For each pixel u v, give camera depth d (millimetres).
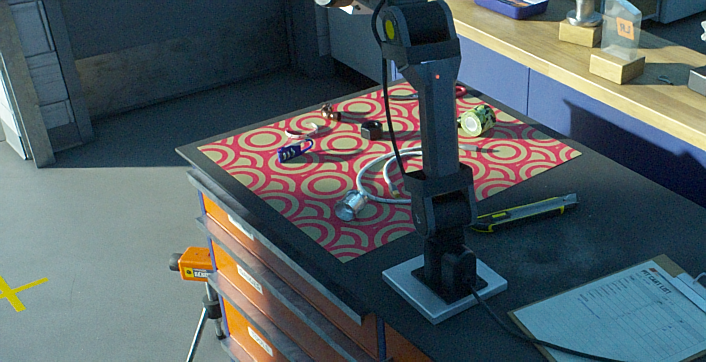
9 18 2904
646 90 2047
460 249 1279
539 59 2161
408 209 1527
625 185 1663
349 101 1865
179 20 3596
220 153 1635
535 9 2393
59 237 2844
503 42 2234
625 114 2025
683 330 1302
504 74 2281
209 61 3774
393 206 1531
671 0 4872
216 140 1678
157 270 2742
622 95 2012
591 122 2116
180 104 3701
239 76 3915
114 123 3515
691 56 2252
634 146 2043
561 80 2133
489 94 2357
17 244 2794
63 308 2556
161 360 2409
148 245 2848
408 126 1791
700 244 1512
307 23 3878
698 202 1965
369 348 1401
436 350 1228
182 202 3076
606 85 2052
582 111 2124
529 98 2246
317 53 3986
